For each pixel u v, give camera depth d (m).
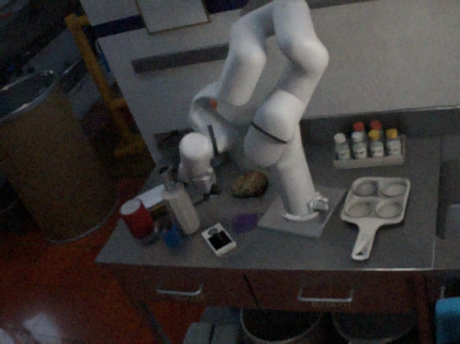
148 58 1.808
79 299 2.894
